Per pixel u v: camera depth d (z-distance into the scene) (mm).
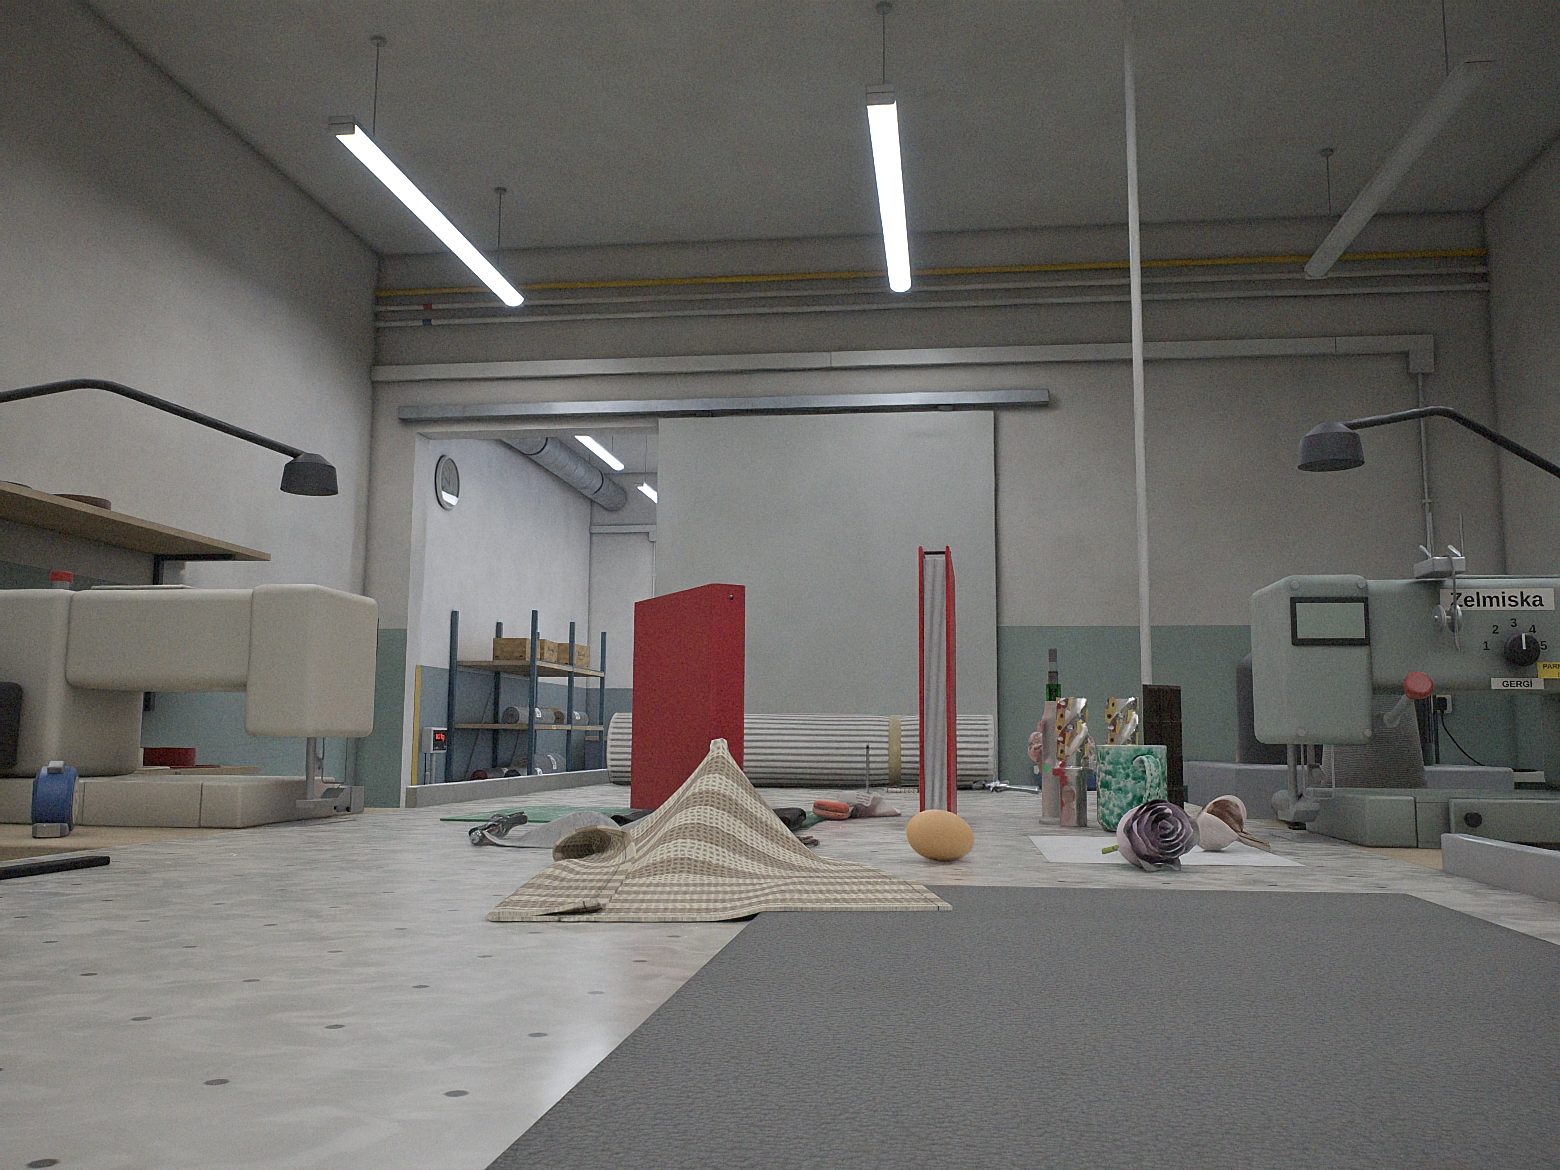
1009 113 4294
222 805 1391
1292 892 826
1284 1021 446
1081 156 4607
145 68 3952
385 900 801
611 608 12040
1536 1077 372
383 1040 434
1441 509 4928
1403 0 3610
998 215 5135
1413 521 4936
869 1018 448
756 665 5131
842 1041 414
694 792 1009
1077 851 1179
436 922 709
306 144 4549
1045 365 5187
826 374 5295
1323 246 4469
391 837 1291
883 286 5310
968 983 513
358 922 706
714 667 1588
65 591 1484
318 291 5050
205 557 3963
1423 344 4972
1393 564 4926
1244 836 1183
